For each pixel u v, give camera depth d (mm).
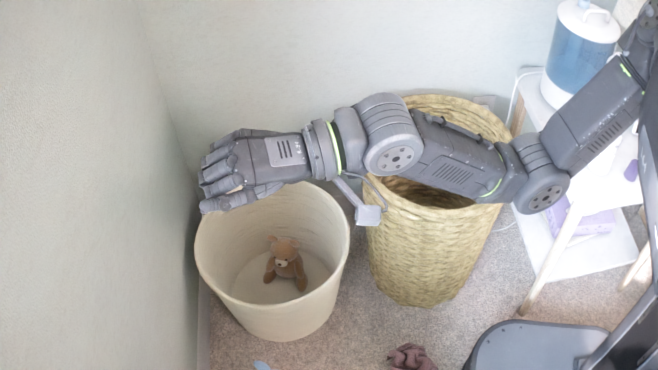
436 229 1178
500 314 1492
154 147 1212
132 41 1088
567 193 1135
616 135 659
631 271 1398
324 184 1662
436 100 1356
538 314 1477
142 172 1100
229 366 1440
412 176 611
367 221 557
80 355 671
